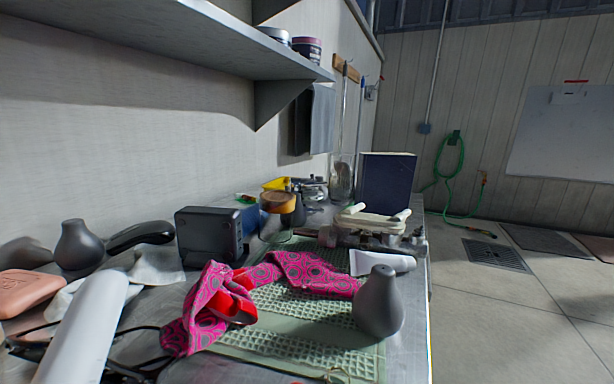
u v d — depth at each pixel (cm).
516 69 235.7
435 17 248.2
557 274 179.4
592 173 234.7
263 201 42.6
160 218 55.1
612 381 104.0
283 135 99.8
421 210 65.7
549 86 229.9
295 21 94.9
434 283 164.7
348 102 179.3
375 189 53.5
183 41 39.7
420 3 249.8
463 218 278.6
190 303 27.0
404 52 266.0
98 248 37.0
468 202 281.2
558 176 244.7
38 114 35.0
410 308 30.6
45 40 34.5
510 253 207.3
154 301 30.4
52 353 17.7
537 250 211.8
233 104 70.8
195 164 61.6
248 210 54.7
